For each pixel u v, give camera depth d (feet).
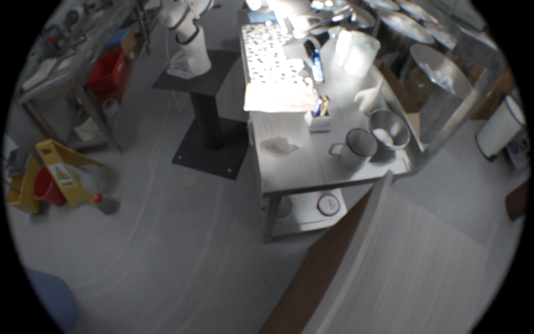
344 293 1.187
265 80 2.597
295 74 2.673
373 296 1.392
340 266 1.507
